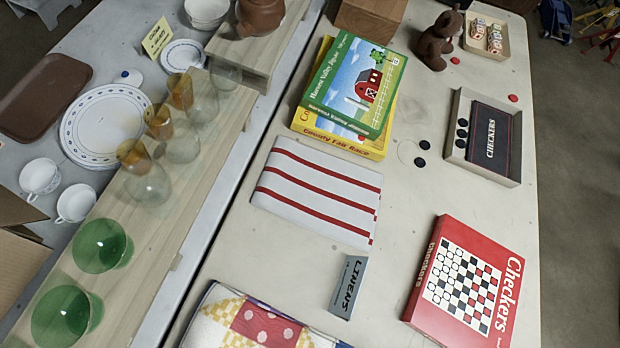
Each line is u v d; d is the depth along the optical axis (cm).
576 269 138.0
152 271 57.6
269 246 73.5
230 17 93.9
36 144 84.7
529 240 75.7
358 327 65.2
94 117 87.0
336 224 76.0
